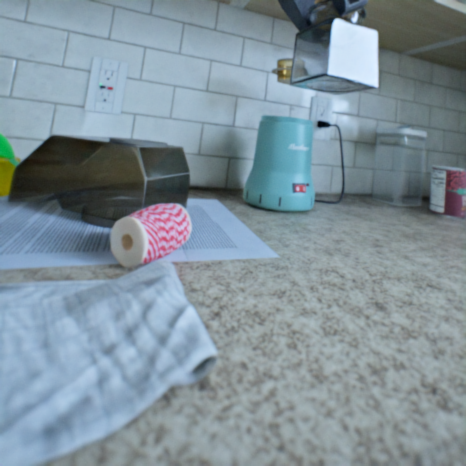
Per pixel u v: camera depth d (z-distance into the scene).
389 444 0.138
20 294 0.217
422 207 0.799
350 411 0.153
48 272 0.254
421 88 1.028
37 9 0.615
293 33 0.845
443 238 0.506
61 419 0.125
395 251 0.412
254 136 0.783
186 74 0.725
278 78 0.819
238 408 0.147
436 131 1.045
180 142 0.711
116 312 0.188
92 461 0.118
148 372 0.149
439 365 0.194
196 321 0.182
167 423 0.136
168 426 0.135
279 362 0.180
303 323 0.223
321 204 0.698
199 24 0.744
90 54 0.648
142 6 0.695
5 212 0.391
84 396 0.138
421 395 0.168
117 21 0.672
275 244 0.391
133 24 0.685
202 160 0.728
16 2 0.602
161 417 0.138
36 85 0.607
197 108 0.731
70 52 0.633
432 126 1.039
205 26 0.749
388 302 0.268
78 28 0.642
